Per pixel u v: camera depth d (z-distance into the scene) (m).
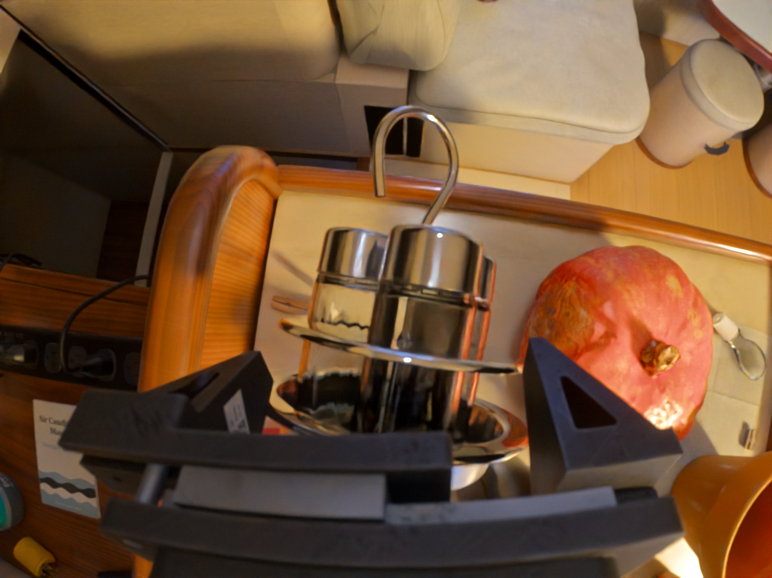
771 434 0.327
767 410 0.335
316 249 0.393
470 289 0.128
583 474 0.086
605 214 0.350
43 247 1.839
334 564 0.056
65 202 1.954
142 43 0.794
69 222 2.013
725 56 0.873
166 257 0.257
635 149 1.283
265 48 0.815
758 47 0.569
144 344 0.253
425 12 0.682
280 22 0.723
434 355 0.119
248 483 0.071
